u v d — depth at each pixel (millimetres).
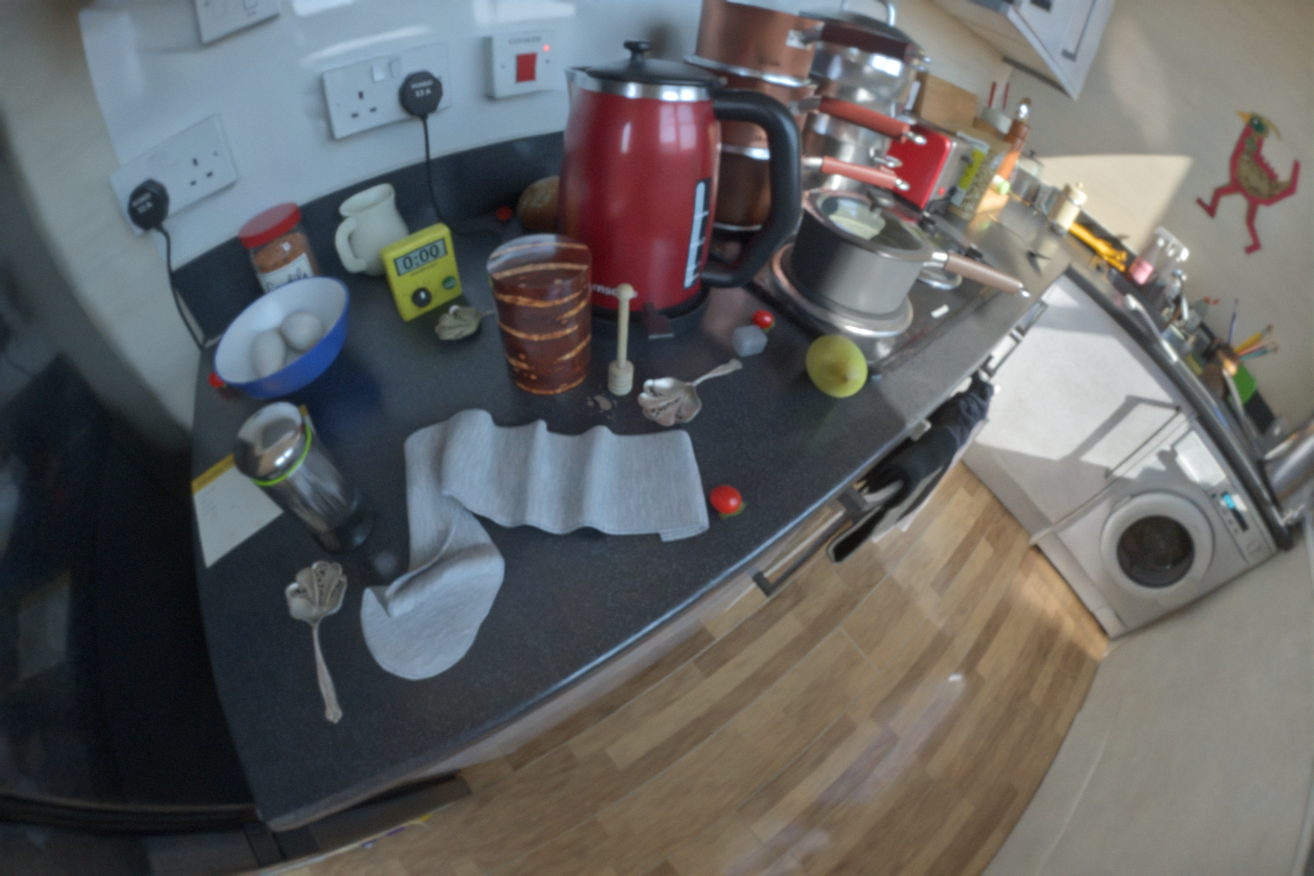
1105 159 935
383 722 221
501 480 331
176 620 273
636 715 1000
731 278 431
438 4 320
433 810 578
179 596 296
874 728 1003
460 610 271
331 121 333
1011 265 748
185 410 445
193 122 233
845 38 332
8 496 92
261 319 364
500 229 555
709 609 684
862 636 1164
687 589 303
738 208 555
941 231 739
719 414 397
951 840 781
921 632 1176
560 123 548
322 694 222
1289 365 519
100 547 196
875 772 926
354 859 643
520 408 379
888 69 460
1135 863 309
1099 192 1028
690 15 495
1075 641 1149
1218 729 366
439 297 442
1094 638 1152
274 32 228
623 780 898
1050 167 1152
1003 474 1451
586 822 823
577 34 446
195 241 326
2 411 94
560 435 363
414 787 593
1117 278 1044
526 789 855
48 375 159
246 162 315
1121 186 934
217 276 368
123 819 82
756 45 386
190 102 214
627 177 317
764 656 1117
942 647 1148
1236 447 576
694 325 462
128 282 281
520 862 737
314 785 183
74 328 204
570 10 411
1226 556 648
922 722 1009
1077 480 1138
